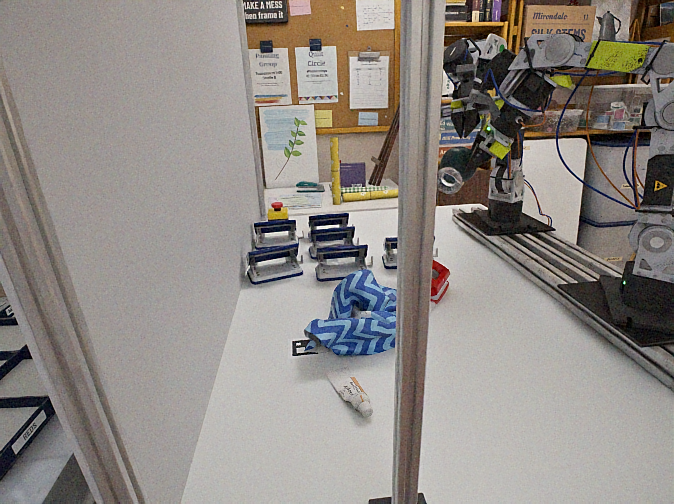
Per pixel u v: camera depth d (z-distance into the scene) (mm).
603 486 405
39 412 486
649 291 615
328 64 1999
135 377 334
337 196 1714
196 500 413
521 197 1083
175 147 492
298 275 940
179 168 502
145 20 415
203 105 656
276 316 769
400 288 274
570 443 459
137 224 363
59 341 216
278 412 530
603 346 630
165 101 465
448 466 439
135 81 380
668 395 520
